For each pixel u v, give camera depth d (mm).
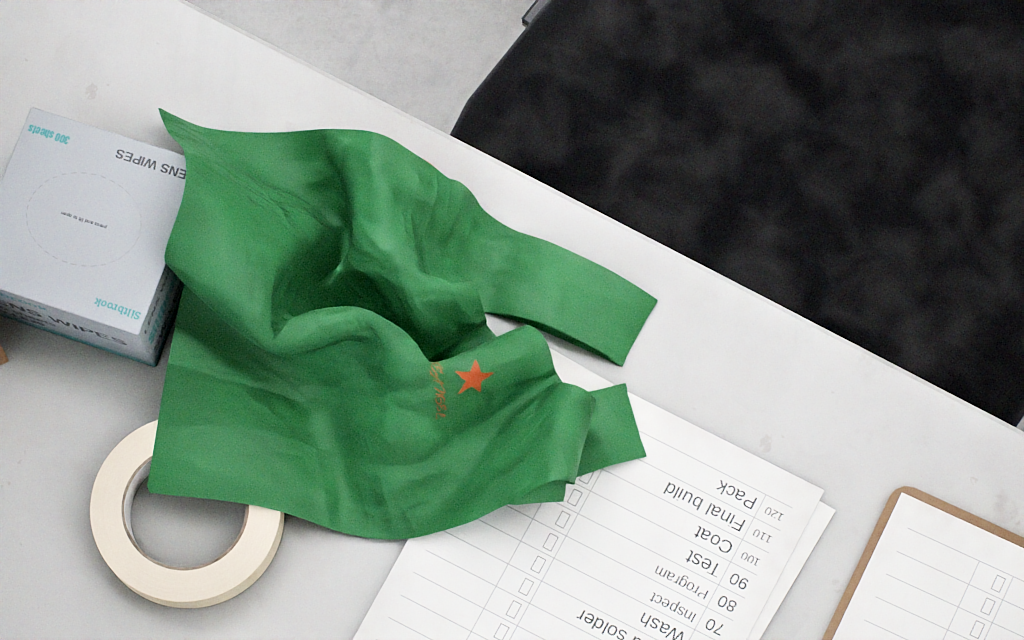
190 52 2014
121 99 2007
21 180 1909
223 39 2016
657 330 1954
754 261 2259
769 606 1900
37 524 1930
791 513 1914
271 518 1903
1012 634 1890
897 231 2263
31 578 1921
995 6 2307
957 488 1920
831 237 2264
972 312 2242
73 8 2025
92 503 1908
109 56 2015
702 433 1930
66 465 1940
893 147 2282
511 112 2293
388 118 1998
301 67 2009
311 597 1913
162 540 1925
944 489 1920
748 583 1903
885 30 2307
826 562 1910
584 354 1951
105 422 1947
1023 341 2234
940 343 2237
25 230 1900
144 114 2003
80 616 1914
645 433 1931
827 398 1938
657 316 1956
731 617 1897
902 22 2308
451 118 2800
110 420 1948
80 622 1912
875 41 2305
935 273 2253
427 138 1993
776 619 1901
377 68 2815
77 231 1899
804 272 2256
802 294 2251
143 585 1893
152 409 1949
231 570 1894
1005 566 1902
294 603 1912
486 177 1985
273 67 2010
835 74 2299
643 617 1899
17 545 1927
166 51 2015
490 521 1918
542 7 2344
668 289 1961
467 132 2296
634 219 2269
